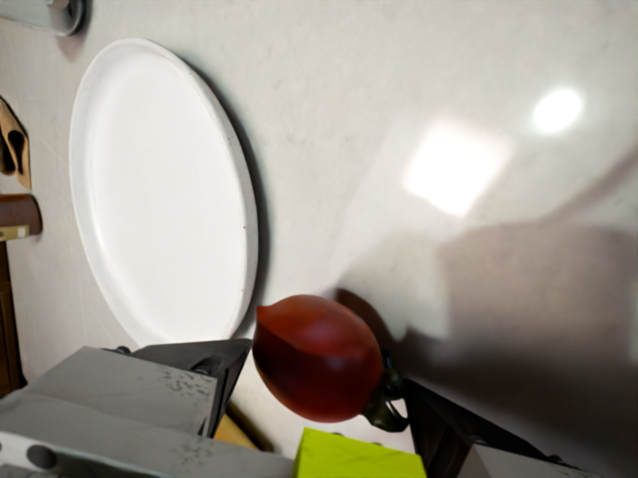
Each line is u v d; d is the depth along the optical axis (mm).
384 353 170
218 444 72
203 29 204
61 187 405
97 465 63
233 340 146
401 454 70
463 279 141
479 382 146
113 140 287
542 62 111
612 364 117
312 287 193
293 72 171
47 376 79
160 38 231
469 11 121
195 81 184
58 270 479
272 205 199
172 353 108
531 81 114
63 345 545
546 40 110
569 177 113
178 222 251
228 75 199
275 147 189
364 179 160
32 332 665
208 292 246
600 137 107
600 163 108
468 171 132
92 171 323
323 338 129
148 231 282
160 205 262
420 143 141
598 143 107
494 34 118
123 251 319
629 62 99
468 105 127
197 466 66
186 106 218
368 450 68
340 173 167
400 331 164
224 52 198
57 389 76
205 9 200
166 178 249
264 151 194
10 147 436
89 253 336
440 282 147
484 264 135
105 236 338
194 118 215
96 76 261
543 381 131
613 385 118
